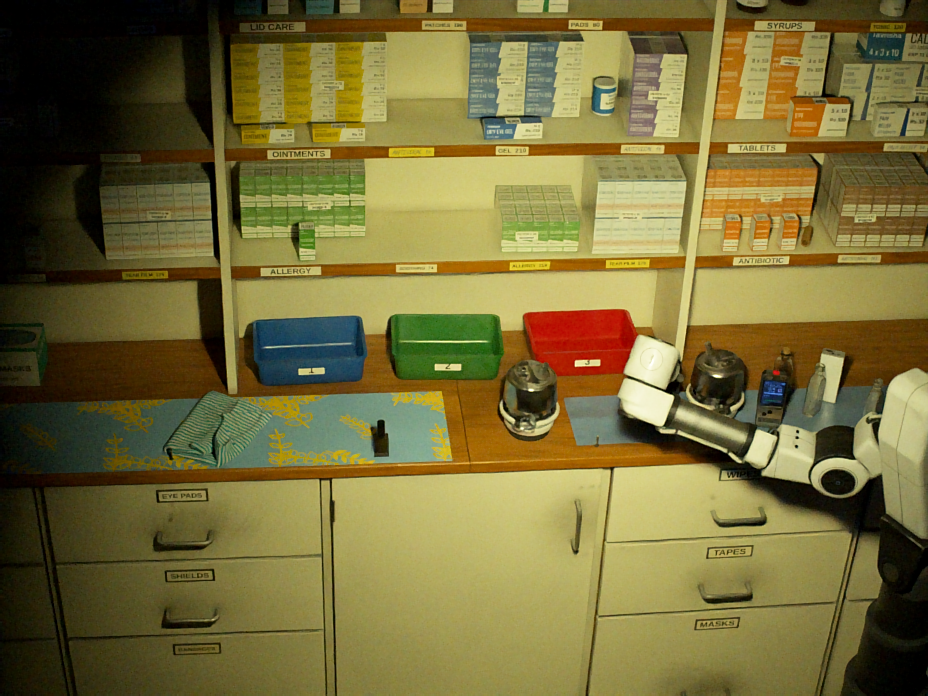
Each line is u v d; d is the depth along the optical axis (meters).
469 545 2.980
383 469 2.844
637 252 2.956
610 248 2.944
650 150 2.820
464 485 2.899
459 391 3.046
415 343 3.174
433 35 2.868
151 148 2.718
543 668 3.184
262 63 2.751
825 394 3.053
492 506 2.934
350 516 2.909
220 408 2.943
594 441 2.926
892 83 2.903
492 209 3.077
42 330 3.027
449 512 2.930
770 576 3.116
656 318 3.220
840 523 3.061
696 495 2.977
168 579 2.943
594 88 2.883
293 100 2.797
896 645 2.455
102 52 2.810
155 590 2.956
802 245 3.003
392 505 2.906
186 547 2.907
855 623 3.221
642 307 3.245
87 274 2.828
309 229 2.849
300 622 3.041
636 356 2.583
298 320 3.120
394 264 2.890
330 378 3.040
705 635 3.186
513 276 3.169
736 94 2.887
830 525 3.060
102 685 3.078
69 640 3.006
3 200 2.947
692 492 2.971
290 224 2.935
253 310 3.144
